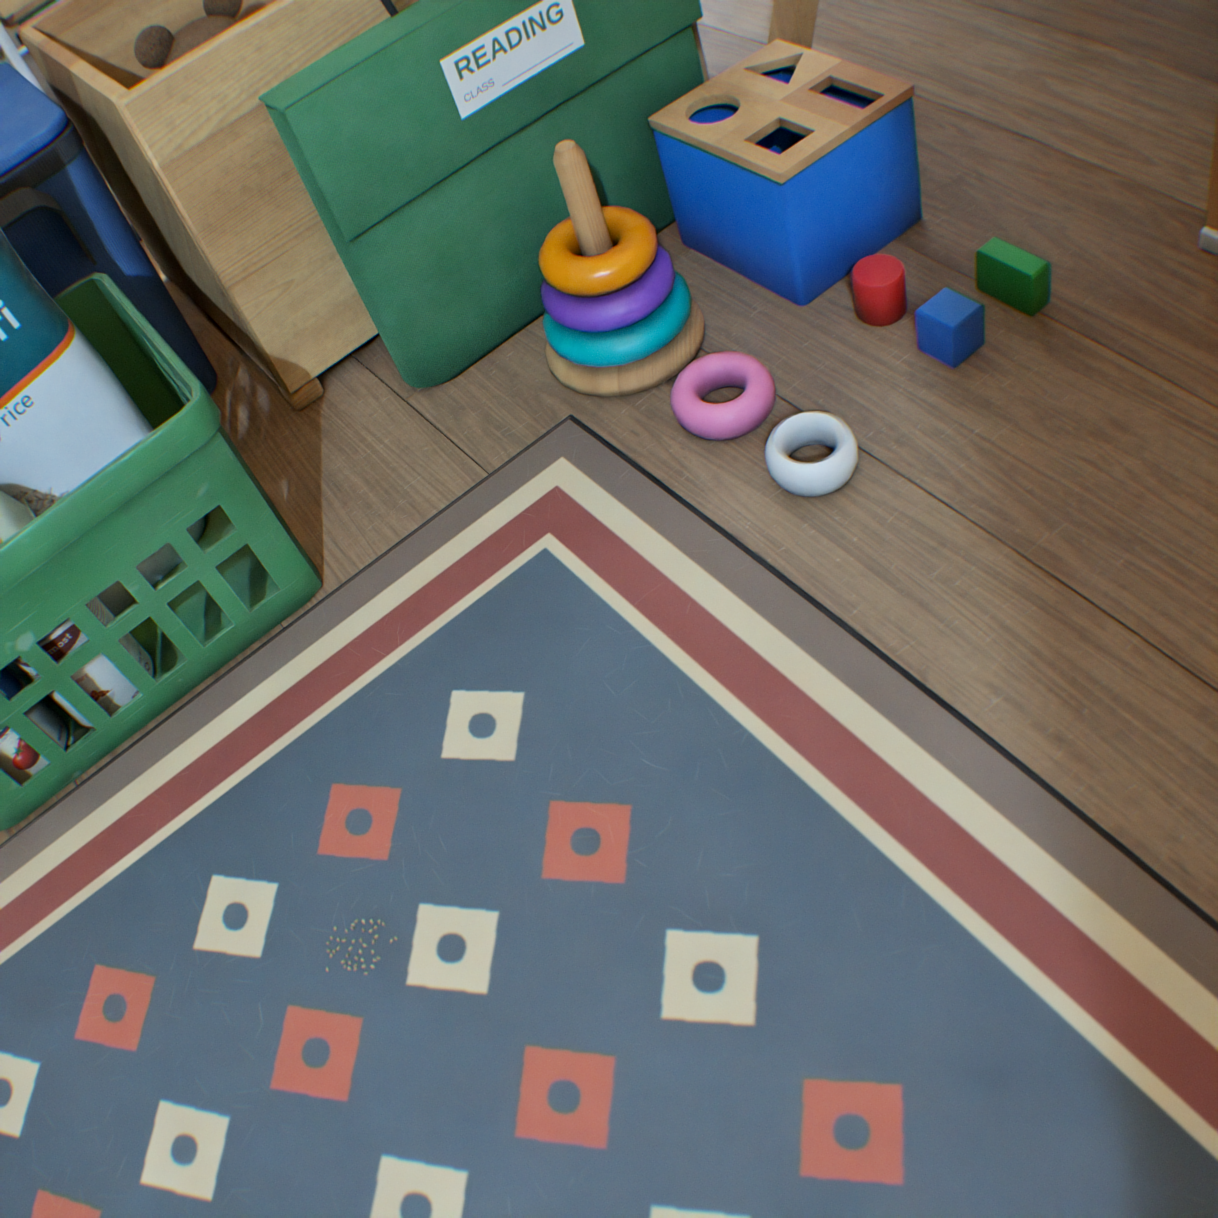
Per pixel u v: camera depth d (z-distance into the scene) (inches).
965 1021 20.78
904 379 31.84
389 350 36.69
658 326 33.52
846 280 35.12
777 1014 22.07
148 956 27.21
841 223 33.70
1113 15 40.64
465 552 32.43
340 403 38.69
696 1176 20.53
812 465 29.38
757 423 31.85
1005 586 26.75
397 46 29.72
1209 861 21.16
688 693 27.44
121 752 31.67
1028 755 23.97
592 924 24.52
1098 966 20.53
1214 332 29.44
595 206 31.86
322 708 30.49
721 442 32.42
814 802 24.71
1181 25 39.06
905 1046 20.86
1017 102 38.58
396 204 32.49
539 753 27.65
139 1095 24.87
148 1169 23.63
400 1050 23.93
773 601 28.32
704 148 33.40
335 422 38.14
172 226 36.13
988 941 21.60
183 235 35.29
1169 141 34.98
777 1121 20.74
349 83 29.54
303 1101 23.76
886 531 28.83
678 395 32.49
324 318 37.51
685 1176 20.59
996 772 23.76
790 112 32.93
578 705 28.17
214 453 28.67
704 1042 22.17
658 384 34.32
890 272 32.45
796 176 31.53
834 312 34.37
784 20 41.45
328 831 28.02
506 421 35.62
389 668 30.66
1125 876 21.42
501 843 26.43
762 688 26.90
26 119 33.46
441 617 31.22
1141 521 26.59
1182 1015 19.36
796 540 29.53
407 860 26.87
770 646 27.55
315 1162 22.80
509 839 26.43
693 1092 21.59
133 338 35.42
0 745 30.21
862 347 33.11
